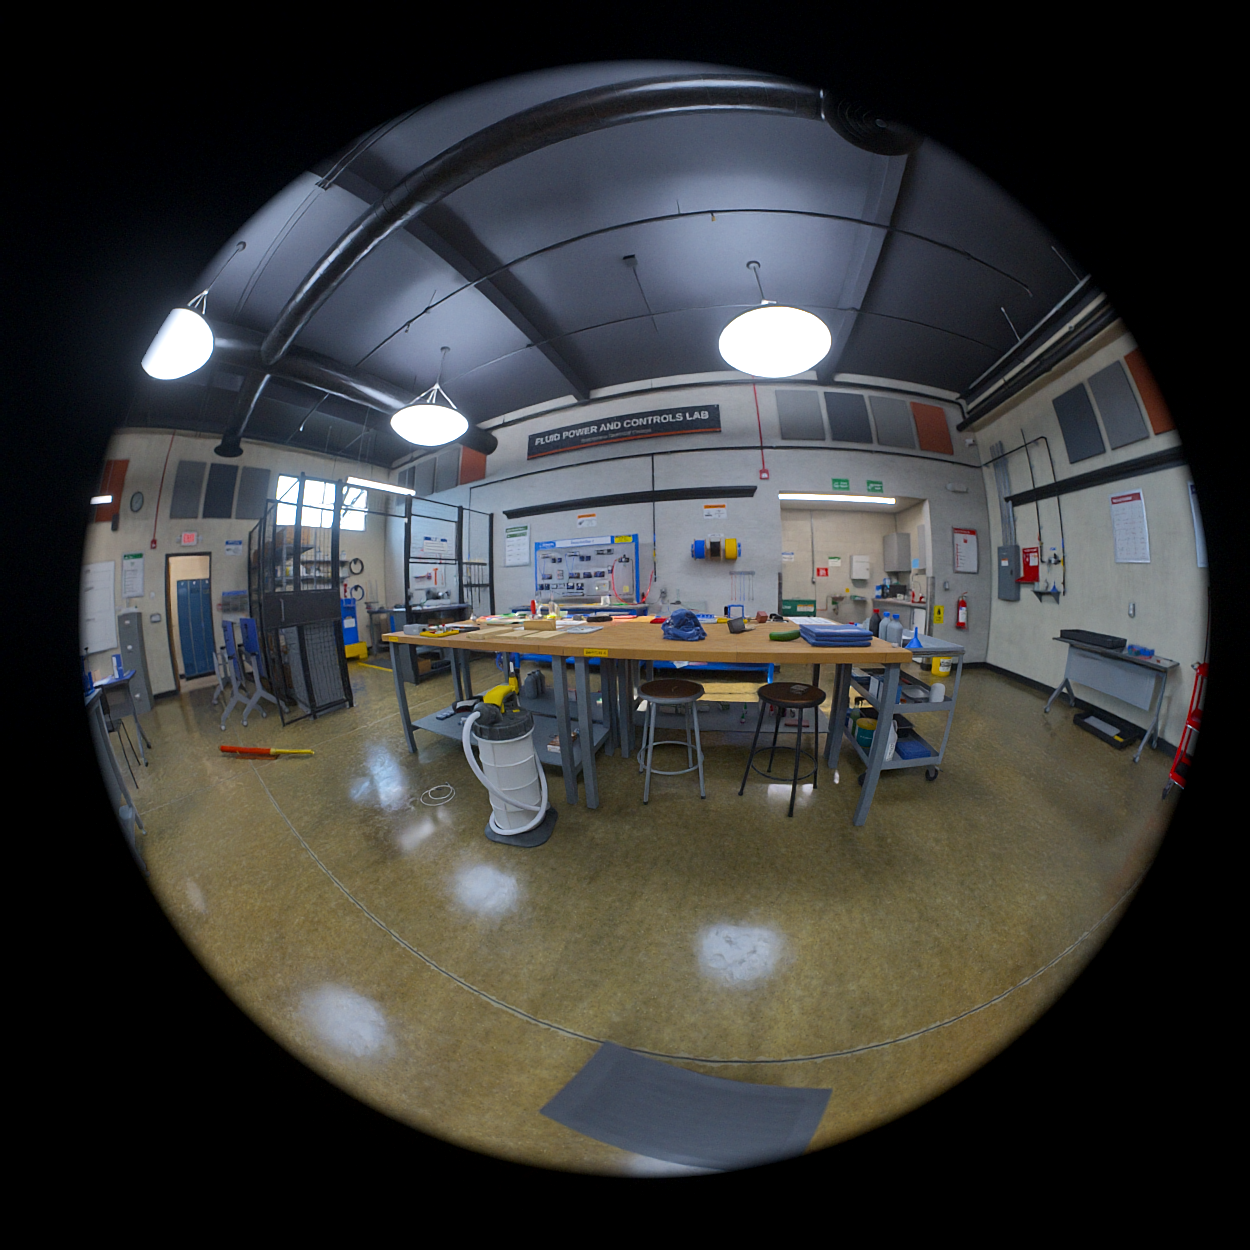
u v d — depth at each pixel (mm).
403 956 496
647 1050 338
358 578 5209
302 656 2046
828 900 816
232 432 1476
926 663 3475
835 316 2231
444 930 672
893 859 911
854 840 1102
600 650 1386
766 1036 339
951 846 834
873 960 490
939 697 1335
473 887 917
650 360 3569
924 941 465
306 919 415
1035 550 2081
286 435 2961
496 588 5035
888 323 2067
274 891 425
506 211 1047
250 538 2717
